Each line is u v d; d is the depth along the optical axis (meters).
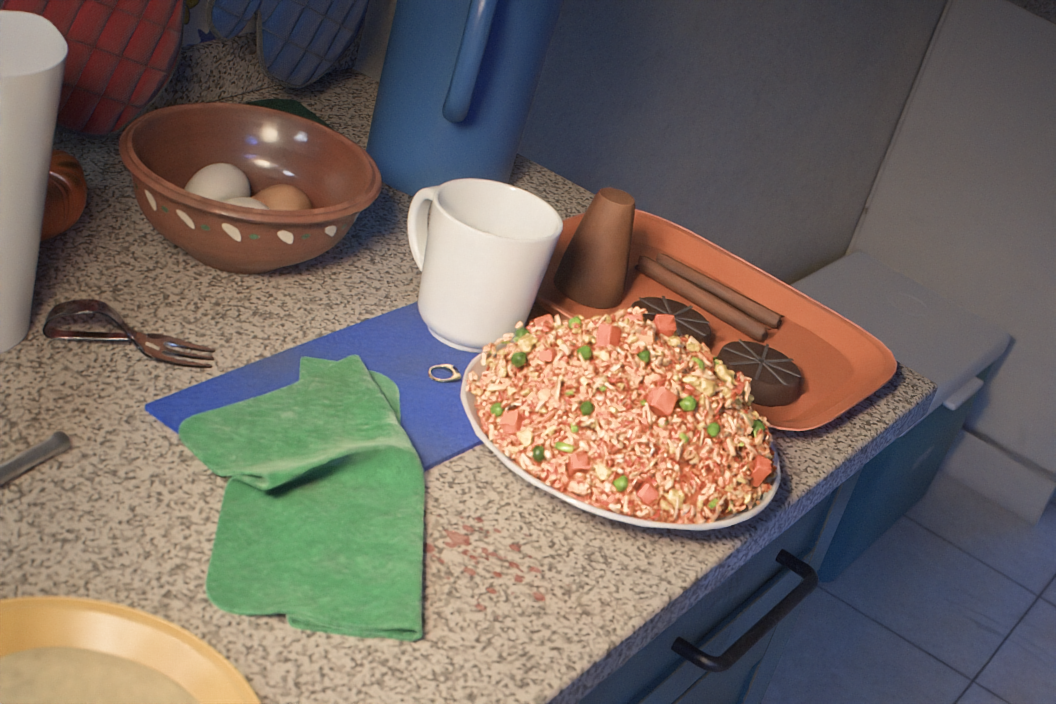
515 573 0.881
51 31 0.817
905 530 2.892
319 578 0.813
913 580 2.774
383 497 0.878
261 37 1.131
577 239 1.120
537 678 0.821
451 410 0.975
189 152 1.045
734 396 0.953
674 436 0.923
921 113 2.796
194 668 0.723
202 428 0.873
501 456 0.906
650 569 0.926
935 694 2.543
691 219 2.266
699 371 0.966
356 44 1.333
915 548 2.857
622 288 1.145
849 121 2.610
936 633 2.675
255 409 0.904
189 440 0.862
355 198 1.000
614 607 0.888
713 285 1.208
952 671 2.607
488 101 1.147
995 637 2.727
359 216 1.139
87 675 0.702
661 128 2.011
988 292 2.897
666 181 2.118
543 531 0.919
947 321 2.760
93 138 1.038
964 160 2.801
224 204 0.941
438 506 0.903
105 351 0.908
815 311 1.231
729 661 1.089
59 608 0.714
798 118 2.404
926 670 2.584
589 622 0.870
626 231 1.114
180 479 0.843
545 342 0.933
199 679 0.722
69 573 0.759
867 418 1.158
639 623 0.887
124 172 1.080
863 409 1.167
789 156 2.462
